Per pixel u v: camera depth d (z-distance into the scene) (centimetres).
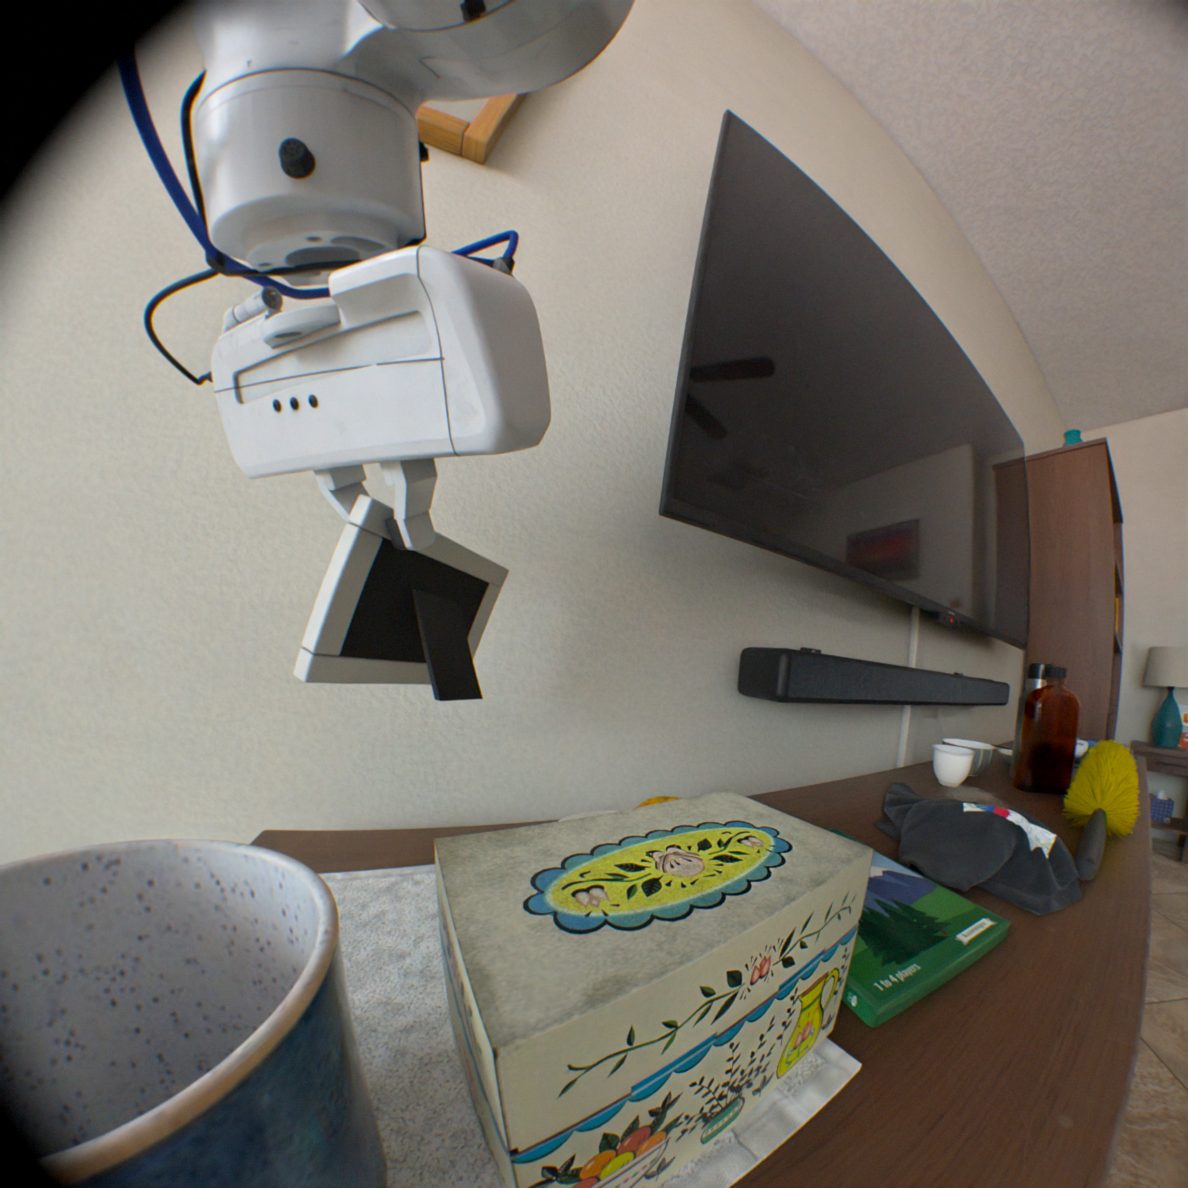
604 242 36.4
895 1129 9.0
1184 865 124.3
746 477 38.3
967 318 101.5
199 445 19.0
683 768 47.1
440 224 26.6
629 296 39.0
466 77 6.9
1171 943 77.8
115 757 16.3
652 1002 6.6
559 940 7.4
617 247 37.4
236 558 21.9
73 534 13.6
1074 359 152.2
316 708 26.2
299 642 25.2
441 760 32.2
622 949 7.5
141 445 16.1
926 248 86.5
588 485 38.6
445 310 9.4
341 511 16.0
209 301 16.9
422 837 25.7
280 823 24.2
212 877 6.5
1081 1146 6.7
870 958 17.1
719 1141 8.7
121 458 15.2
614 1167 6.1
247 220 6.3
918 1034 13.2
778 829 15.0
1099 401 173.8
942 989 15.9
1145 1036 50.4
